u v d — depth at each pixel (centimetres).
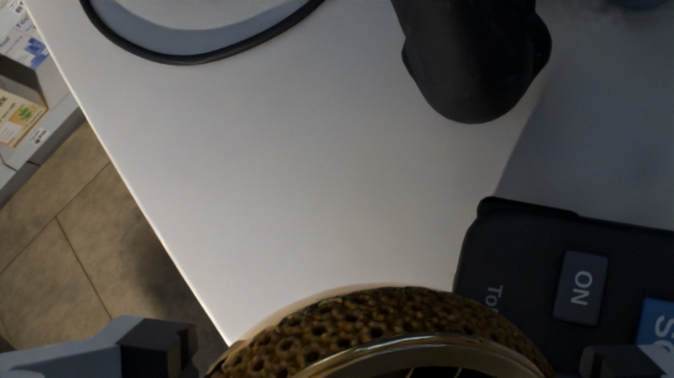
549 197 19.2
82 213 141.5
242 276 22.0
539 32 18.1
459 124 20.7
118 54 25.9
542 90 20.0
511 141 20.0
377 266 20.5
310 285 21.1
